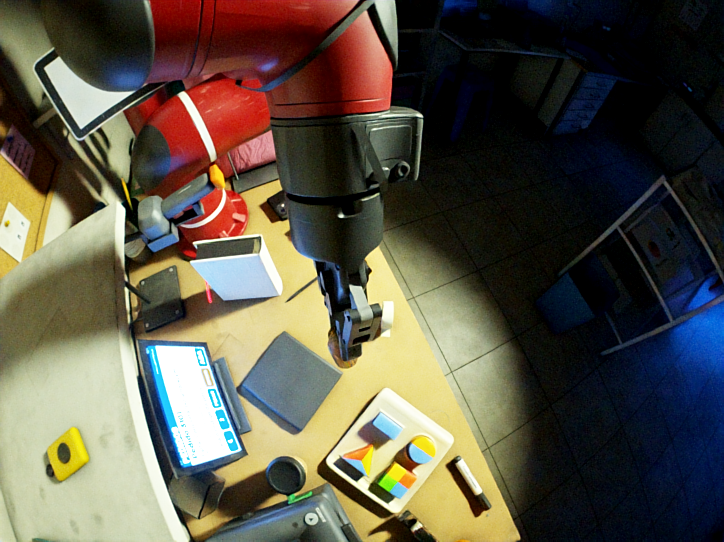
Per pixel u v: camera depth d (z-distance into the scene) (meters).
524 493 1.165
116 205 0.266
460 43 1.314
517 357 1.433
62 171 0.428
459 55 1.944
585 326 1.517
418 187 1.812
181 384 0.484
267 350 0.614
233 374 0.589
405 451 0.536
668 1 1.313
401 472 0.502
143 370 0.431
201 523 0.459
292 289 0.670
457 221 1.729
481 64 2.082
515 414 1.320
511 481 1.191
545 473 1.202
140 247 0.629
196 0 0.076
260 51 0.123
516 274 1.617
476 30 1.409
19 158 0.275
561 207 1.854
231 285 0.588
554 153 2.092
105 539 0.141
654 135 2.232
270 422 0.558
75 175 0.481
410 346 0.635
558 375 1.402
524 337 1.476
